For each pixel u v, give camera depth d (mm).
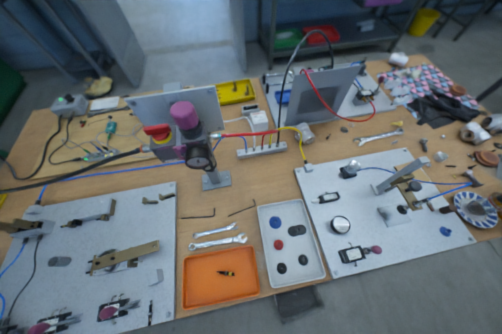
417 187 458
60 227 535
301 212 575
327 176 623
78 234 542
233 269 501
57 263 473
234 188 623
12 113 2059
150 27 2991
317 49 2277
